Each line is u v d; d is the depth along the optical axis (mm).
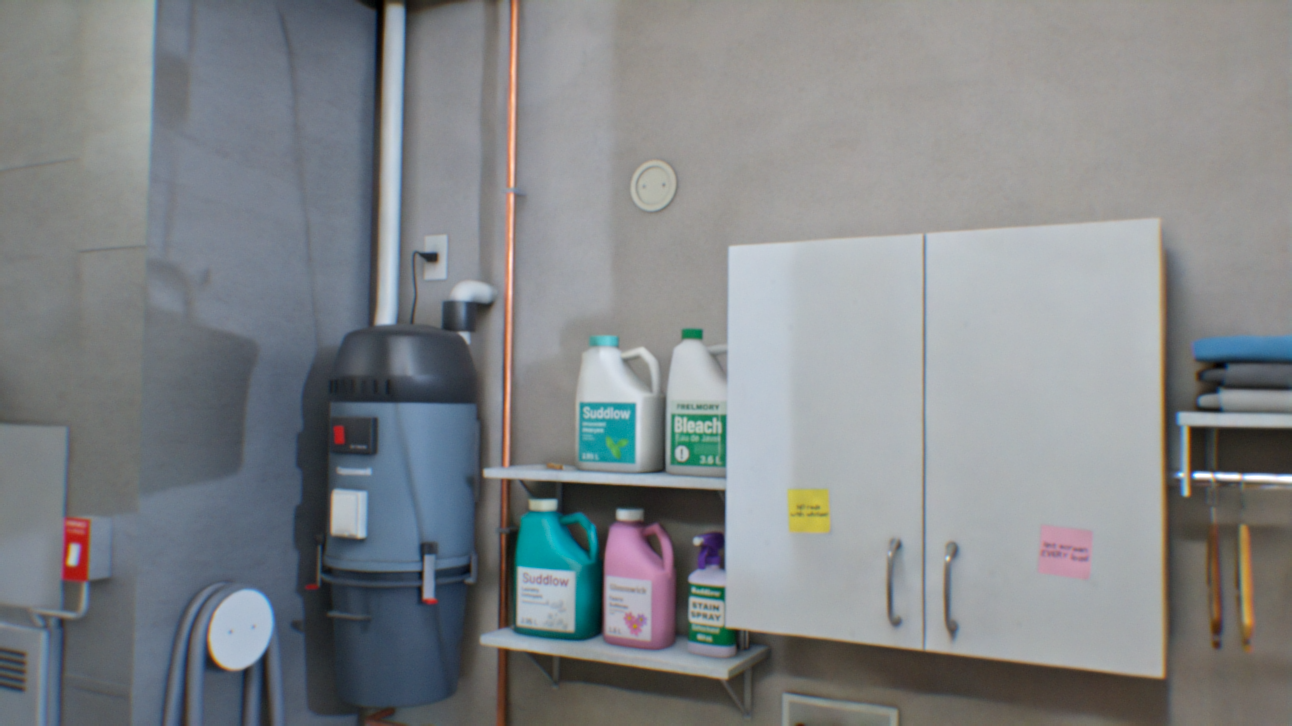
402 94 2676
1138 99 1908
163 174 2129
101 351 2145
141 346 2088
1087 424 1626
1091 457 1621
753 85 2260
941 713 2019
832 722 2104
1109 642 1598
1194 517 1836
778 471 1855
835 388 1814
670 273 2332
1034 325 1669
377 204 2736
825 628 1803
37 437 2245
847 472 1798
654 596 2129
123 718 2063
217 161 2248
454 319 2405
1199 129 1860
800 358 1846
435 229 2643
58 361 2255
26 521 2249
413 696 2258
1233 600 1803
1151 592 1575
